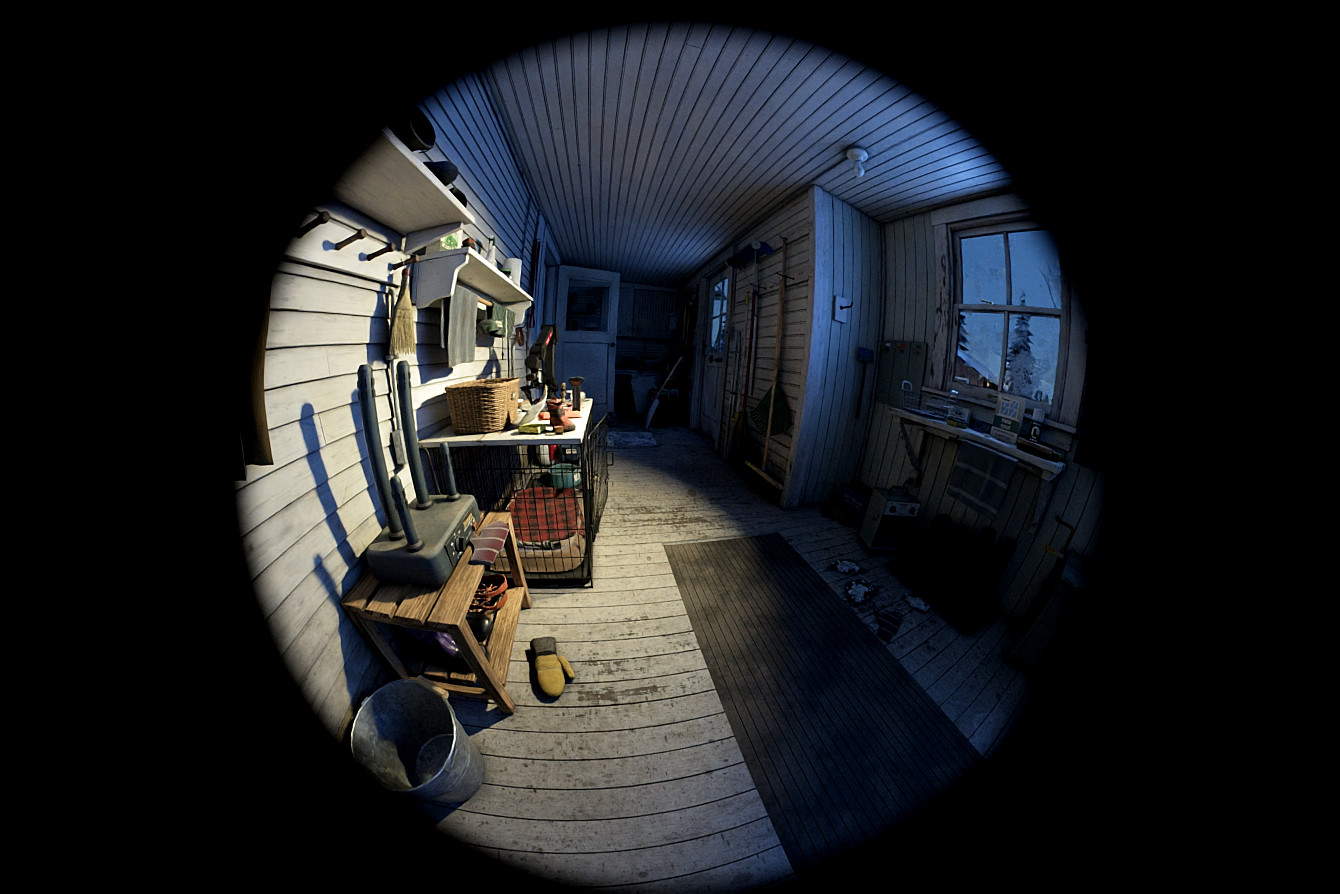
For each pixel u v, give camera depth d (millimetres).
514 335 1828
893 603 1023
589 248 2794
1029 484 743
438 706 400
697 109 758
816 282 1431
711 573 1273
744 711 648
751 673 779
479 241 998
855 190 1124
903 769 359
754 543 1517
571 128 869
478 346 1258
